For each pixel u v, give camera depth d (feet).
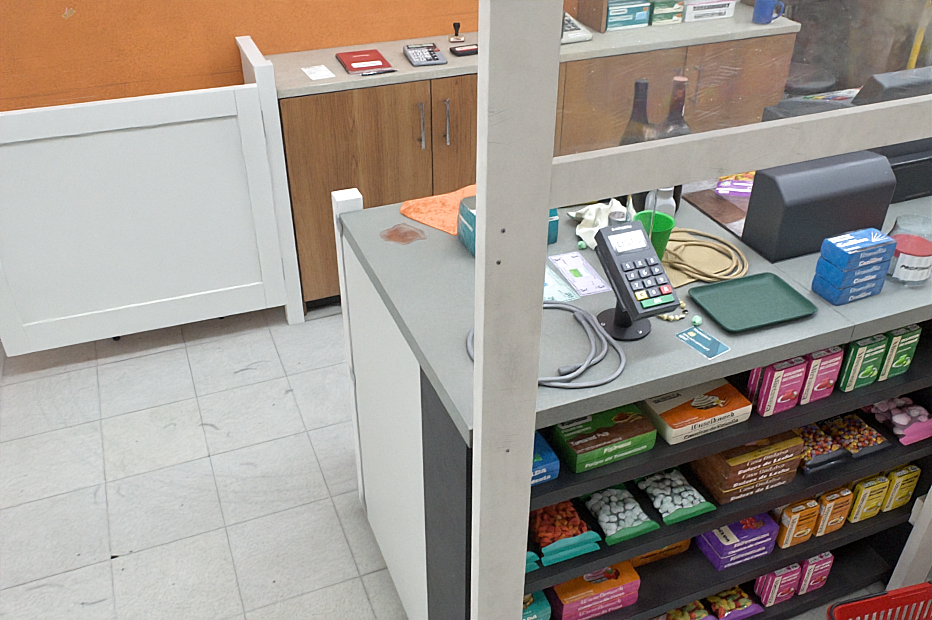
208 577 7.327
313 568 7.413
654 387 4.642
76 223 8.796
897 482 6.544
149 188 8.867
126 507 7.990
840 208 5.632
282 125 9.217
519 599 4.956
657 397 5.347
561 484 4.896
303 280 10.307
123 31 9.235
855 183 5.610
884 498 6.674
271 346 10.119
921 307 5.217
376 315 5.722
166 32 9.406
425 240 5.872
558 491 4.844
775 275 5.413
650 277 4.685
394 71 9.422
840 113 3.924
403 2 10.242
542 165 3.410
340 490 8.184
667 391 4.703
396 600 7.141
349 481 8.284
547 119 3.305
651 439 5.086
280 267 9.857
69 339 9.420
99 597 7.150
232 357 9.936
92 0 8.964
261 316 10.643
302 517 7.898
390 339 5.481
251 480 8.289
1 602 7.103
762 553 6.327
